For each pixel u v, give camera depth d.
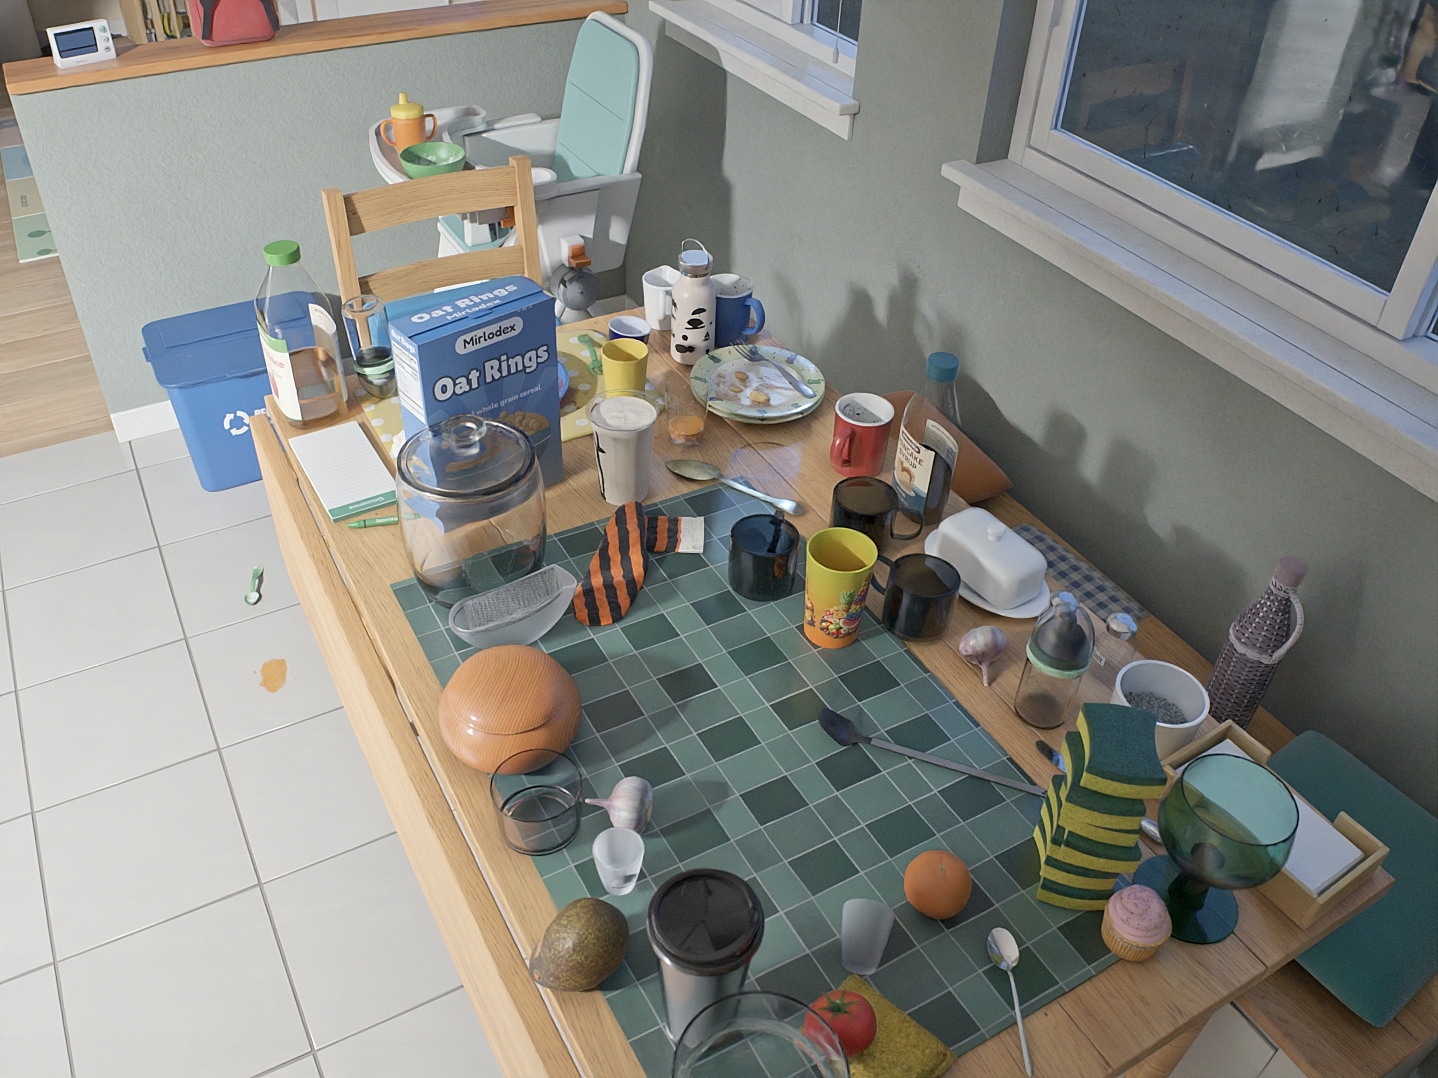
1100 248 1.743
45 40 5.417
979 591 1.446
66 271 2.634
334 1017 1.773
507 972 1.076
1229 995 1.052
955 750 1.265
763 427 1.743
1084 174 1.880
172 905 1.911
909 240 2.206
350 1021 1.770
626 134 2.433
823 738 1.272
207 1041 1.731
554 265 2.451
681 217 3.007
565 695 1.205
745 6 2.591
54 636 2.385
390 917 1.915
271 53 2.570
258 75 2.603
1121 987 1.052
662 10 2.679
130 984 1.796
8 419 2.991
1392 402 1.434
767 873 1.134
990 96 1.915
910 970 1.058
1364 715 1.601
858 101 2.218
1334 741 1.660
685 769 1.231
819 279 2.520
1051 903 1.116
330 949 1.864
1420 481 1.417
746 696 1.316
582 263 2.400
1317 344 1.540
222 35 2.521
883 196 2.237
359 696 1.458
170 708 2.247
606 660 1.352
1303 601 1.642
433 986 1.822
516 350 1.446
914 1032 0.991
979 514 1.487
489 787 1.206
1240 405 1.644
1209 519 1.755
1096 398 1.893
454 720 1.184
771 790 1.214
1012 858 1.157
